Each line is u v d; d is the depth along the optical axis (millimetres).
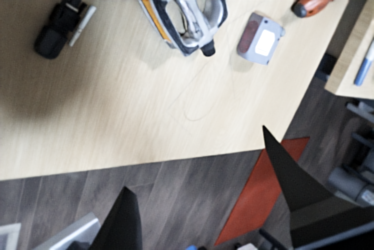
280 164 151
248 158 2278
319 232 104
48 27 256
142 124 388
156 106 388
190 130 448
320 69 620
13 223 1308
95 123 345
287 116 604
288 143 2545
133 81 350
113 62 323
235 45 423
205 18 342
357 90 651
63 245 376
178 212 2048
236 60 439
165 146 432
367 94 701
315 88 2424
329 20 540
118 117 360
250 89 490
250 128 542
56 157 333
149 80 363
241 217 2667
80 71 305
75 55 295
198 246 2451
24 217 1330
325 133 2979
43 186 1320
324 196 127
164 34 331
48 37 255
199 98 429
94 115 339
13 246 1358
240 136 535
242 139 543
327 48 627
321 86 2472
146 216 1860
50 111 305
